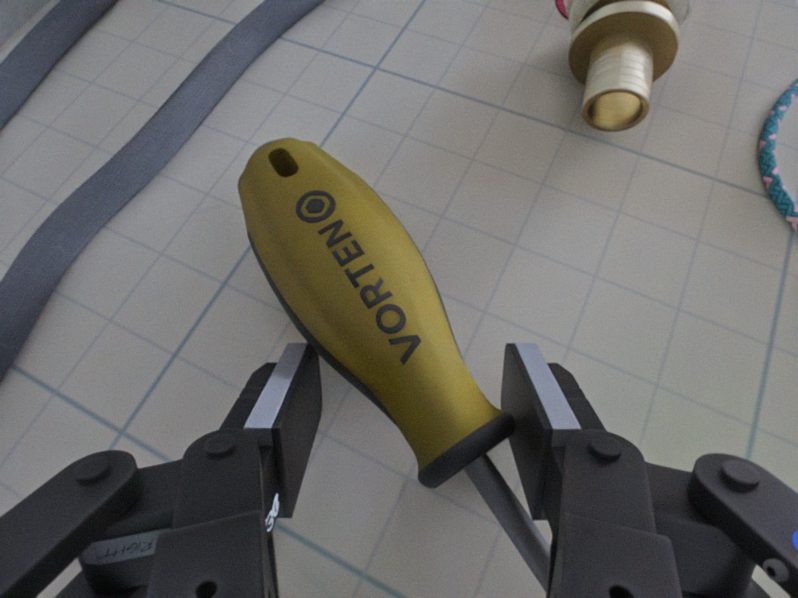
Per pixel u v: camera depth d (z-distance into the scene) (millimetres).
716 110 166
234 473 73
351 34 190
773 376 127
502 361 132
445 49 184
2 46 199
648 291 139
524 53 181
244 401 100
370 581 112
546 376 100
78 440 129
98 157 169
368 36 189
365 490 120
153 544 73
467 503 118
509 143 164
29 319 138
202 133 172
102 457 74
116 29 198
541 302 139
